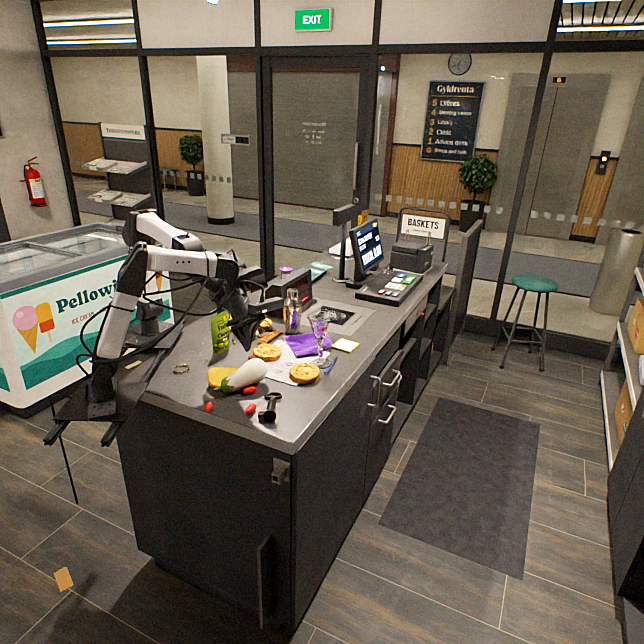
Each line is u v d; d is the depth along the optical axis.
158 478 1.630
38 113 5.130
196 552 1.704
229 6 3.958
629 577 1.726
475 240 3.561
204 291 4.762
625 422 2.536
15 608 1.761
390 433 2.343
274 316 1.999
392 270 2.510
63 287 2.790
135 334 1.744
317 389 1.496
